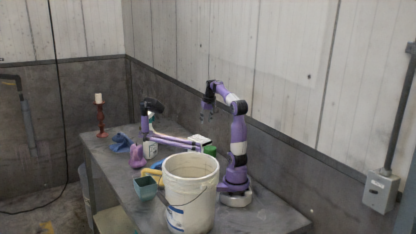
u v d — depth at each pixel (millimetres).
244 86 1720
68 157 3300
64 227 2798
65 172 3335
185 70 2242
